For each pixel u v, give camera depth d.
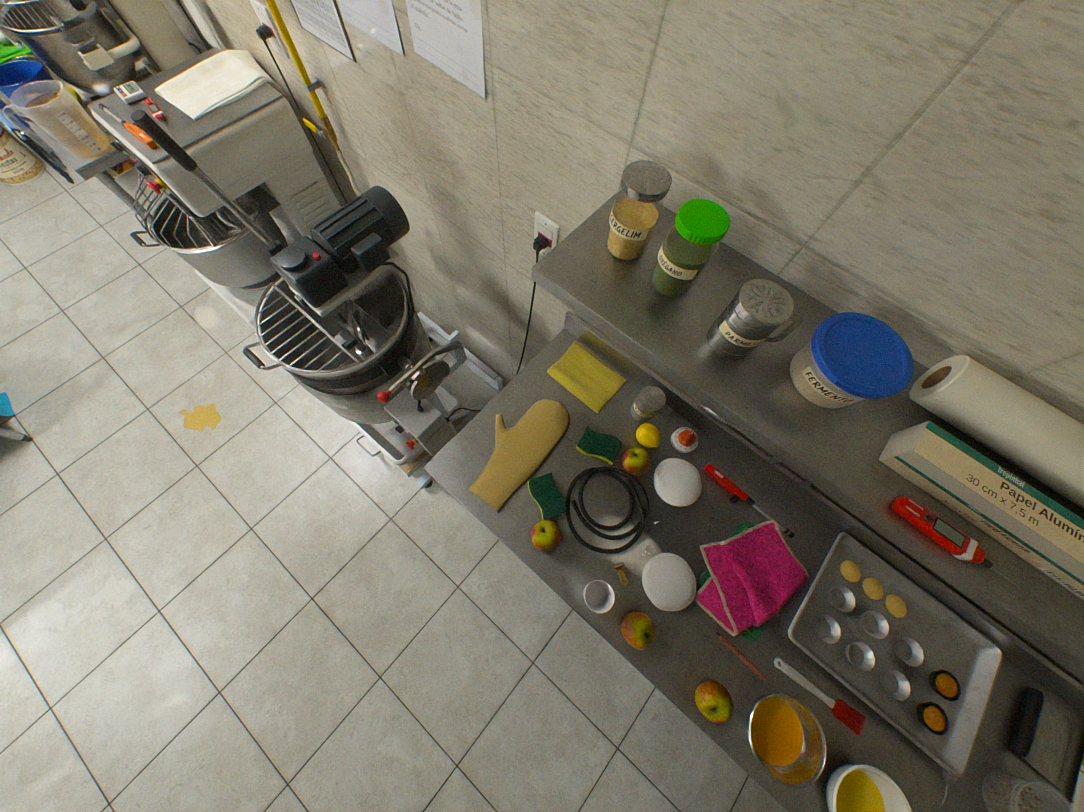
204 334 2.132
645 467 0.983
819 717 0.850
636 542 0.971
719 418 0.982
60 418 1.927
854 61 0.414
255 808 1.416
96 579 1.671
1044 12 0.323
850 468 0.521
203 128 1.178
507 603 1.697
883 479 0.517
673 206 0.680
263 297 1.136
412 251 1.656
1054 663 0.850
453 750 1.500
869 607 0.934
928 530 0.482
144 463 1.861
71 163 1.377
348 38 0.940
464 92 0.816
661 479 1.009
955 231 0.457
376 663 1.596
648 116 0.599
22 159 2.416
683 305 0.610
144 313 2.167
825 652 0.894
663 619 0.909
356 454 1.916
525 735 1.526
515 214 0.996
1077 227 0.393
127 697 1.523
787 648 0.897
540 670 1.609
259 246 1.504
